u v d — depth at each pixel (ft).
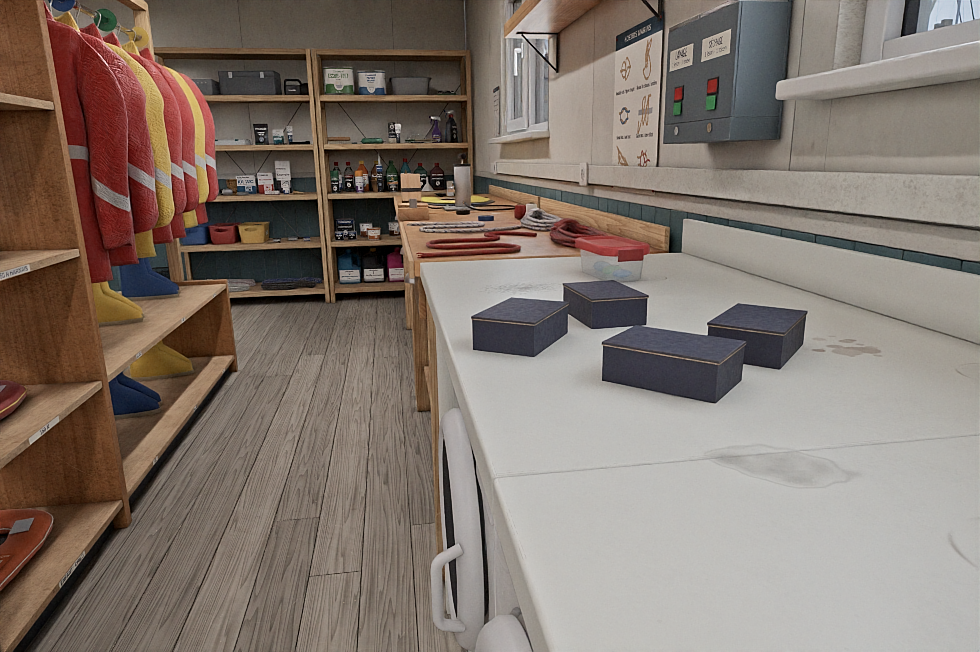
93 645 5.273
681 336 2.247
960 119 2.746
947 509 1.400
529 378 2.270
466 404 2.073
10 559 5.560
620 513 1.403
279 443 9.002
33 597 5.350
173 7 16.879
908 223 3.030
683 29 4.439
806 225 3.770
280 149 16.680
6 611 5.187
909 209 2.944
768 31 3.808
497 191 13.610
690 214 5.224
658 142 5.783
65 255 5.964
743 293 3.610
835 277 3.390
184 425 9.394
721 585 1.163
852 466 1.598
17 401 5.677
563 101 8.740
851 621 1.069
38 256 5.726
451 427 3.963
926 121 2.919
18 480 6.669
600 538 1.312
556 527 1.353
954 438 1.746
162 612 5.648
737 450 1.694
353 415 9.950
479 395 2.114
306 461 8.450
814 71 3.653
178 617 5.583
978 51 2.336
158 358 10.662
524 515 1.401
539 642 1.100
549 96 9.455
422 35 17.978
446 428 4.003
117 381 9.091
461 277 4.223
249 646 5.237
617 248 3.862
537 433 1.816
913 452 1.668
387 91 18.187
